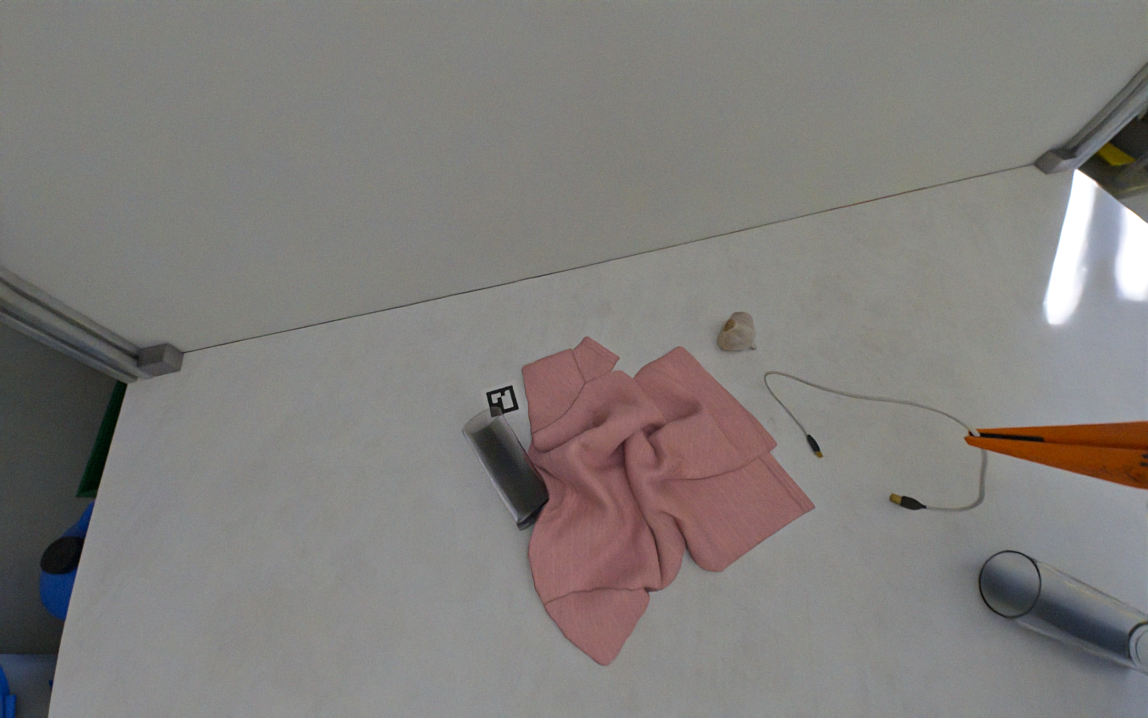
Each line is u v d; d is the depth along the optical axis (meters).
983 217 0.853
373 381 0.684
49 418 1.218
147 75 0.401
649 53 0.507
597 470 0.567
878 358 0.693
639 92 0.544
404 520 0.574
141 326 0.648
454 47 0.447
